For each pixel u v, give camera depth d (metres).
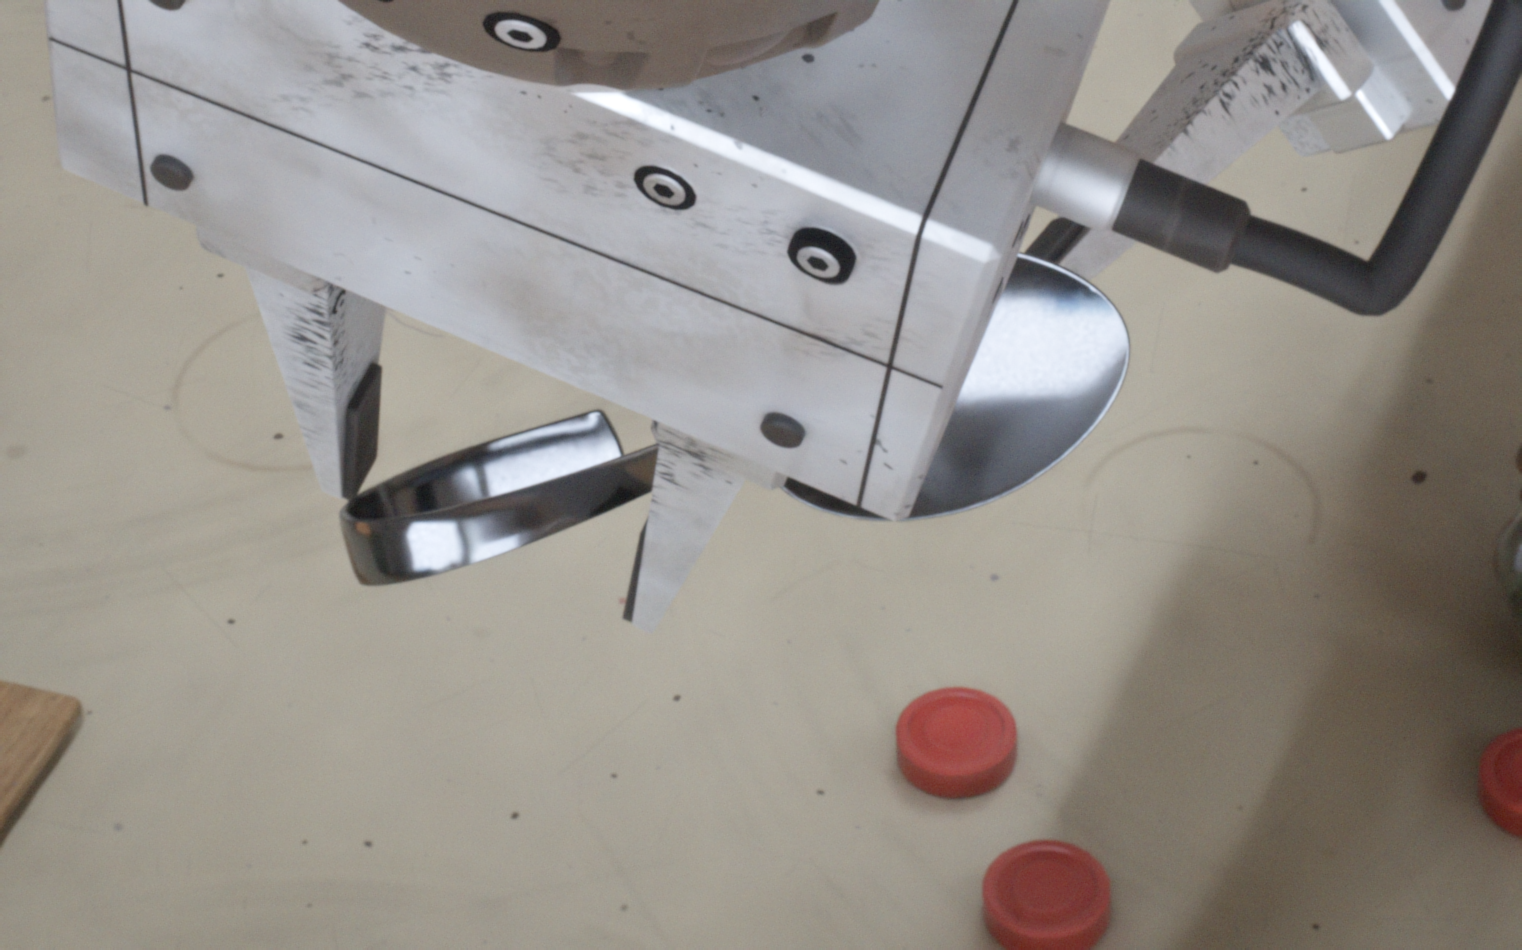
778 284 0.409
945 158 0.394
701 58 0.350
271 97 0.424
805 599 0.890
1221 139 0.606
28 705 0.864
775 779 0.836
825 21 0.358
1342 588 0.878
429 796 0.840
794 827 0.822
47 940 0.809
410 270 0.443
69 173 1.085
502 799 0.838
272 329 0.501
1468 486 0.907
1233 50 0.622
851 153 0.393
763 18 0.345
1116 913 0.791
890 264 0.396
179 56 0.425
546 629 0.888
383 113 0.416
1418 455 0.919
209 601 0.908
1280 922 0.784
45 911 0.817
